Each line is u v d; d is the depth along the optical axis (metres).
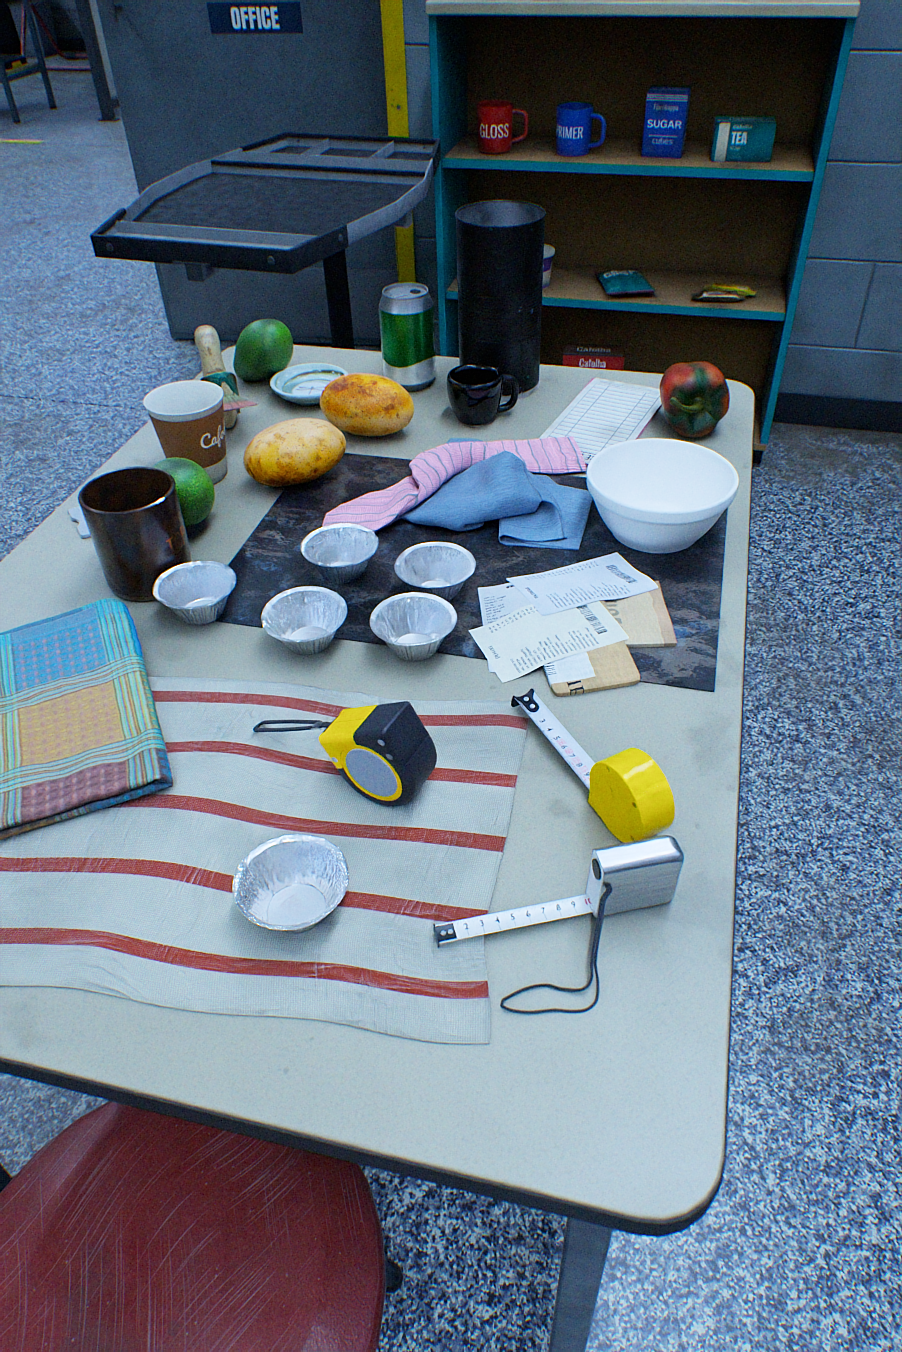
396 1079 0.532
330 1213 0.744
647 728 0.735
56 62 7.529
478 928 0.596
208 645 0.824
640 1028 0.551
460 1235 1.148
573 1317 0.738
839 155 2.250
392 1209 1.172
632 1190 0.485
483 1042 0.545
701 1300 1.092
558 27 2.208
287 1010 0.563
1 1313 0.696
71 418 2.820
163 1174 0.766
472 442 1.055
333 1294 0.702
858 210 2.313
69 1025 0.561
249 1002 0.568
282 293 3.083
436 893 0.624
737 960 1.418
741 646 0.806
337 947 0.594
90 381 3.012
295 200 1.894
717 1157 0.497
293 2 2.560
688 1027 0.551
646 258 2.486
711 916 0.607
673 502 0.960
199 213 1.842
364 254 2.968
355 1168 0.776
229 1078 0.535
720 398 1.047
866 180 2.269
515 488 0.927
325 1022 0.559
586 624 0.815
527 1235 1.147
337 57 2.630
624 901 0.598
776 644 1.964
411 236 2.608
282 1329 0.684
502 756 0.714
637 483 0.962
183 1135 0.789
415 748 0.649
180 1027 0.558
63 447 2.684
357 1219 0.744
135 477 0.871
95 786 0.674
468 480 0.987
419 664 0.798
